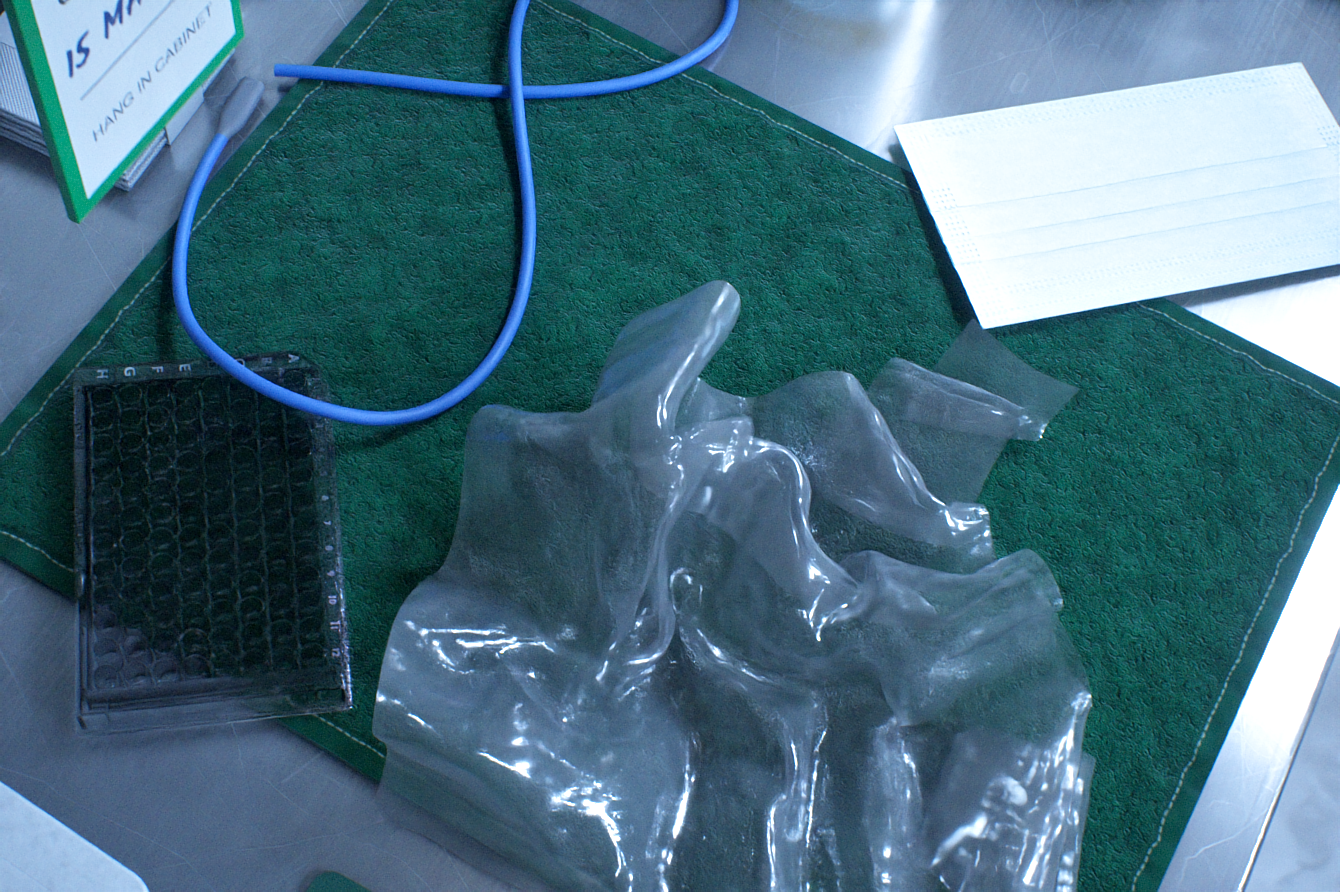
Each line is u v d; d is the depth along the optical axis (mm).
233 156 721
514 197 722
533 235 709
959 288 717
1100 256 724
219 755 616
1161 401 700
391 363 684
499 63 751
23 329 684
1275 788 637
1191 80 776
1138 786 629
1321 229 741
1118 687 645
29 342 682
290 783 613
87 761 612
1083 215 734
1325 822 1531
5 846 553
